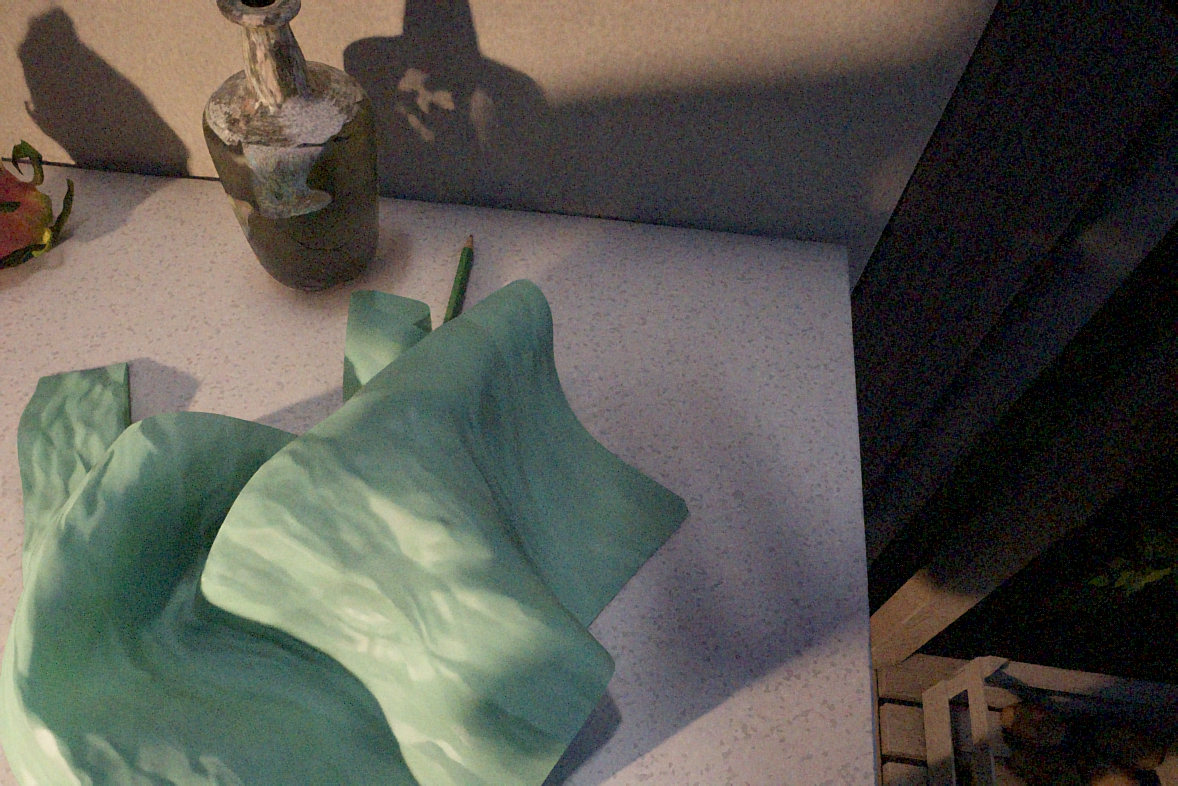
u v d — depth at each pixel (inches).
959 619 49.67
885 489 24.59
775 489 13.09
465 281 15.20
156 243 16.09
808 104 13.76
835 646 11.77
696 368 14.35
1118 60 12.16
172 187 16.93
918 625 33.76
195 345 14.74
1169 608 49.92
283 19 11.02
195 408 14.02
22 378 14.40
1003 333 18.45
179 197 16.77
